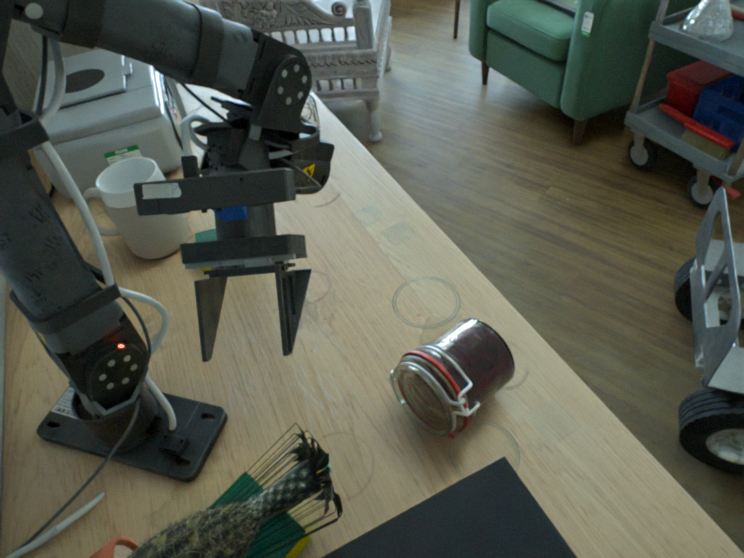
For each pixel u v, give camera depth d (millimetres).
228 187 410
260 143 478
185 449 502
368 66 2040
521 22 2033
